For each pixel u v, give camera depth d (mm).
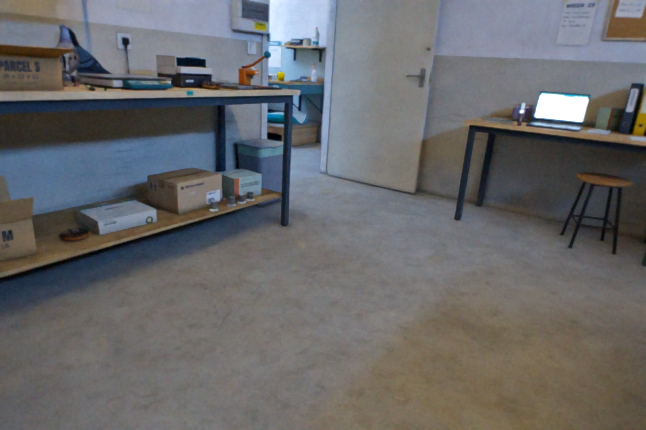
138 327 1828
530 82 3451
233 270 2377
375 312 2053
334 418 1418
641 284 2517
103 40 2476
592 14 3126
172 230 2874
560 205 3521
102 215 2215
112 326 1824
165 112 2896
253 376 1585
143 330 1810
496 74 3580
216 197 2717
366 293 2222
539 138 2965
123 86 2011
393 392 1549
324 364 1672
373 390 1553
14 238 1844
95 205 2539
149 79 2111
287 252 2648
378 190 4138
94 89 1800
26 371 1540
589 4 3123
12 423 1324
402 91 3904
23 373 1529
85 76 2098
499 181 3753
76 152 2500
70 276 2207
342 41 4137
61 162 2447
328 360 1697
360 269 2484
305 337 1831
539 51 3369
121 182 2762
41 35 2229
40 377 1516
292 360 1684
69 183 2508
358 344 1807
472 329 1964
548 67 3358
